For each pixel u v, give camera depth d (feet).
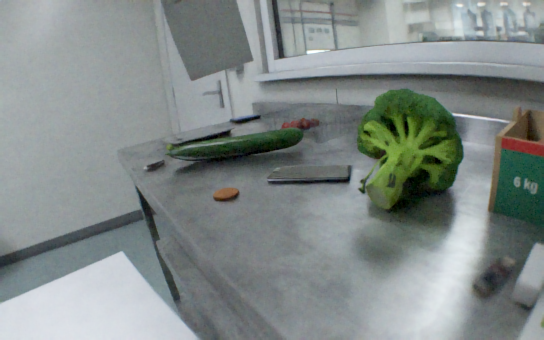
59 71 6.361
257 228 1.189
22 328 0.745
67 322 0.813
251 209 1.364
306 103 3.375
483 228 0.909
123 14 6.971
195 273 1.208
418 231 0.989
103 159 7.586
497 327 0.510
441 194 1.226
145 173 2.180
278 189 1.552
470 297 0.633
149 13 7.380
